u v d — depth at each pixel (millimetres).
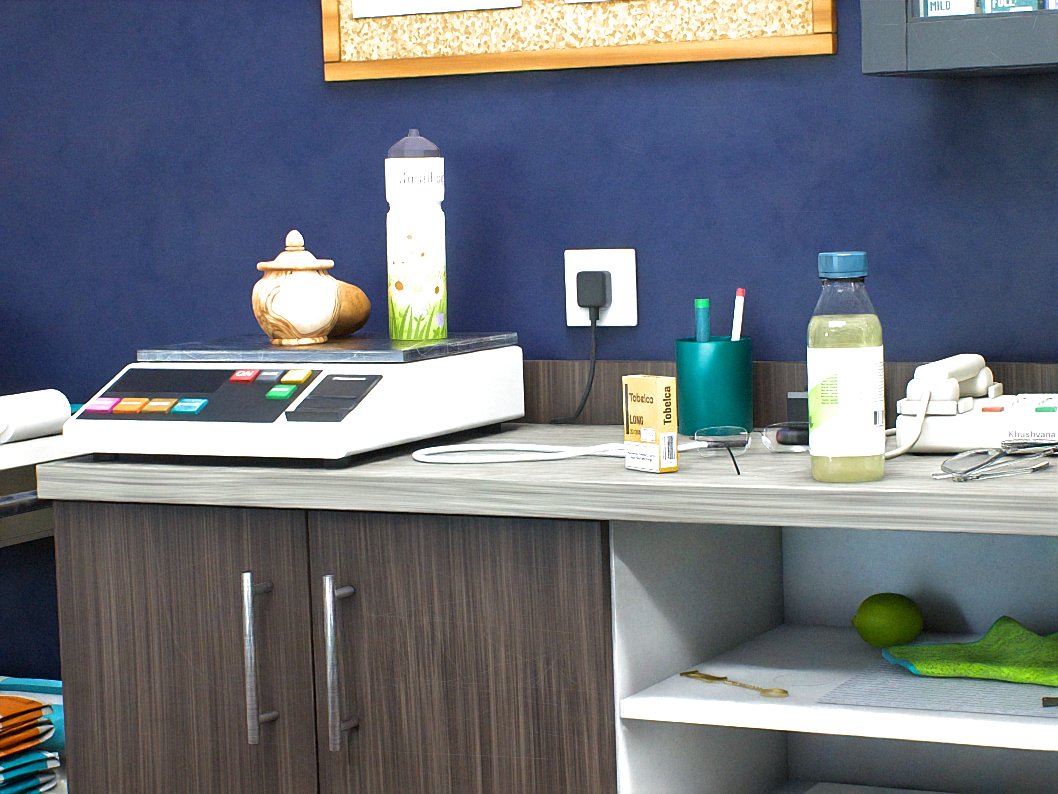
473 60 2799
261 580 2475
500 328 2834
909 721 2203
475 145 2827
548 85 2778
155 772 2557
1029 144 2535
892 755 2650
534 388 2801
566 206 2781
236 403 2518
